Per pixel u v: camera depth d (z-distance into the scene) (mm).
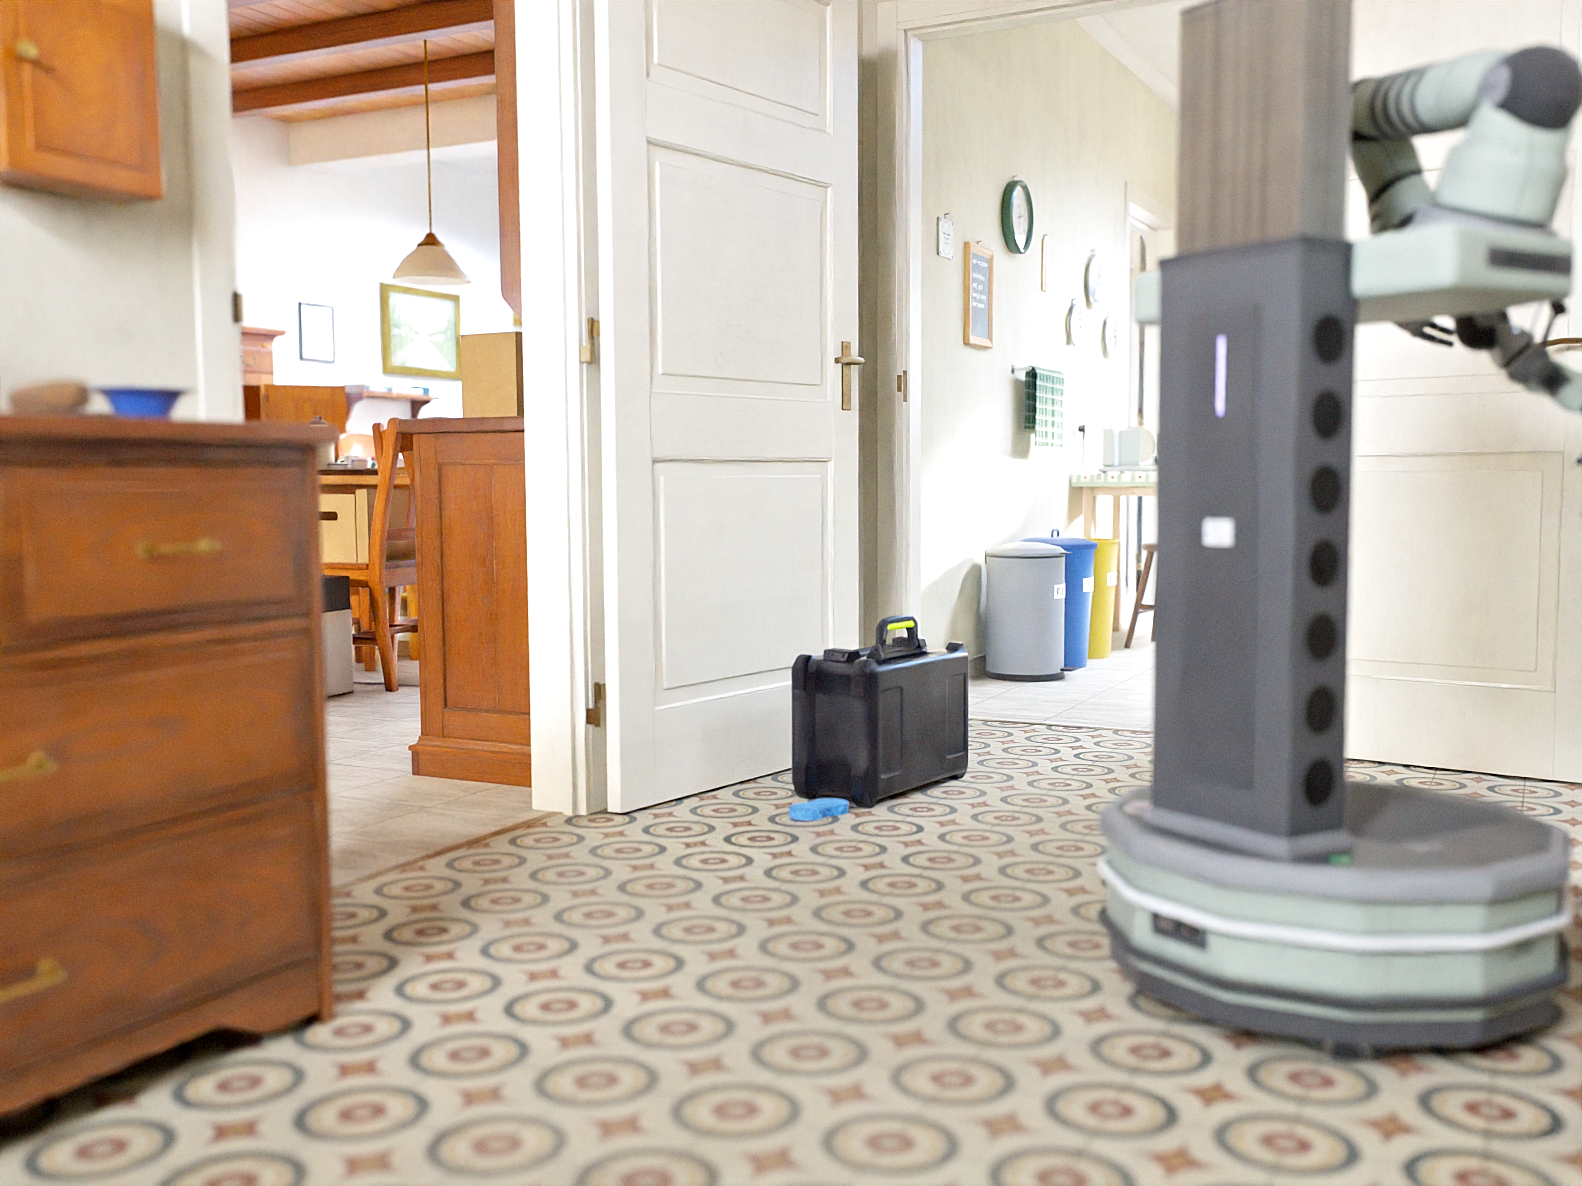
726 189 3566
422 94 7914
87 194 2165
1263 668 1976
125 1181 1650
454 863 2970
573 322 3296
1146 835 2077
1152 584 8475
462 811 3427
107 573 1762
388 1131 1764
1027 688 5311
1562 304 2204
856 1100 1840
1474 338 2233
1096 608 6089
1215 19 2013
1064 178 6462
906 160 4566
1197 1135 1741
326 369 8879
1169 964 2033
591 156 3314
